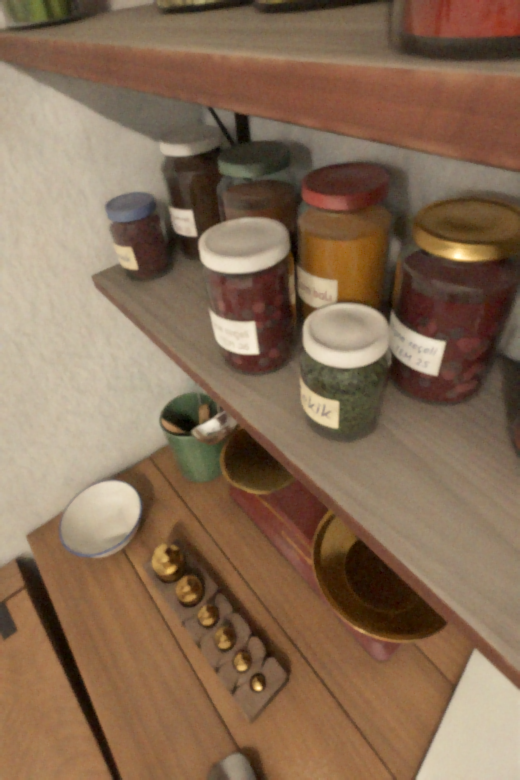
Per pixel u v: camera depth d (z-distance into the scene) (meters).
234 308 0.408
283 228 0.401
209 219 0.614
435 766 0.553
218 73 0.205
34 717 0.723
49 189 0.582
